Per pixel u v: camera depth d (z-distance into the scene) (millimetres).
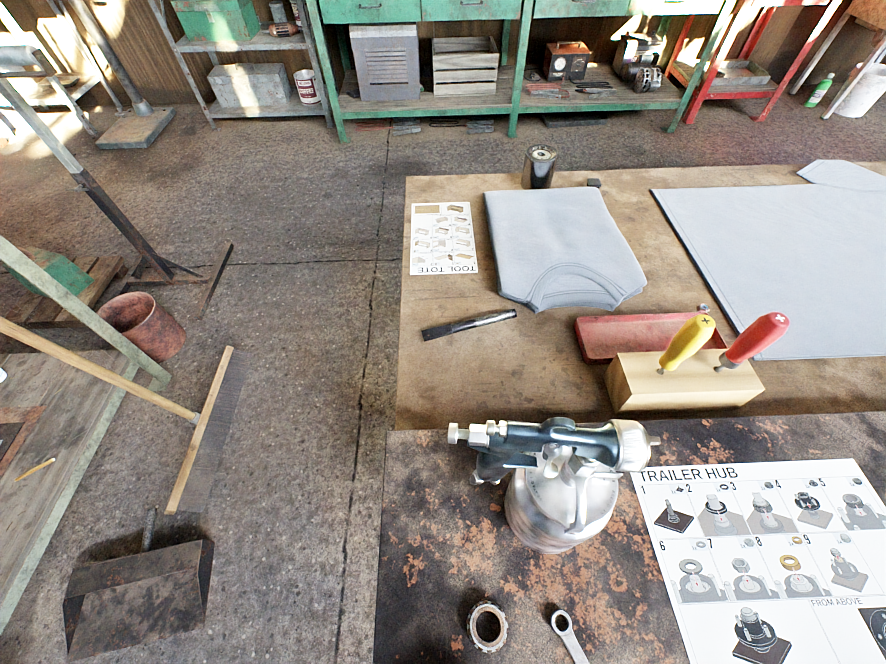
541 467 346
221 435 1359
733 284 742
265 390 1515
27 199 2306
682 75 2779
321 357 1604
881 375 624
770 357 643
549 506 327
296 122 2845
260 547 1189
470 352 661
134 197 2304
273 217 2171
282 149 2616
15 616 1093
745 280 747
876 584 415
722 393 541
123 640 1055
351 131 2753
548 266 735
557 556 435
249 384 1532
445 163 2484
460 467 496
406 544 444
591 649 387
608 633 394
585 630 396
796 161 2446
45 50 2728
